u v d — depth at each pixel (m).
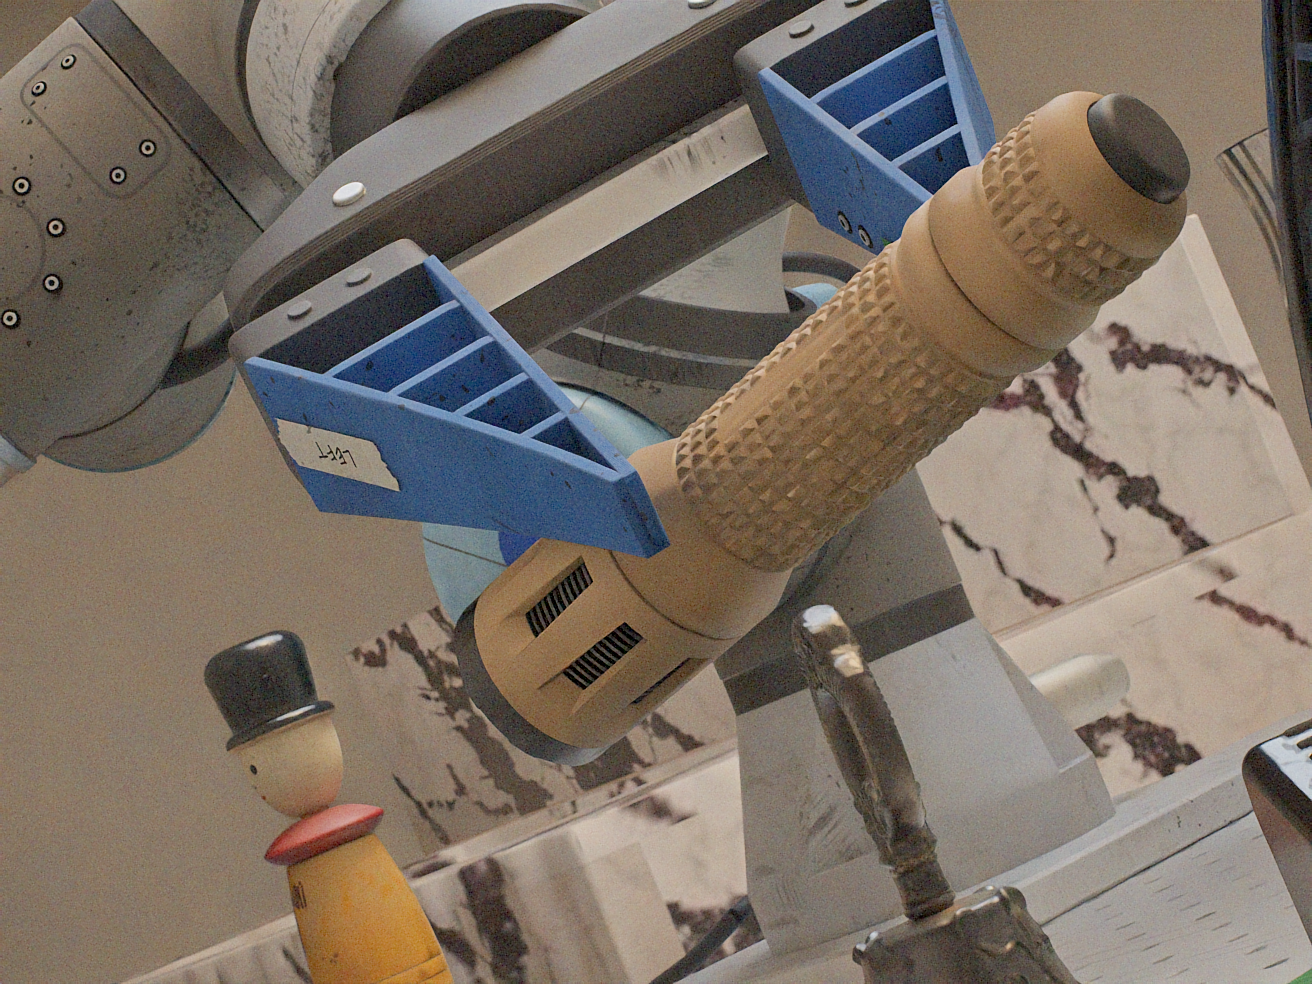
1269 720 1.974
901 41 0.573
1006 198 0.472
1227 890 0.950
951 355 0.483
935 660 1.147
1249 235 3.960
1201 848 1.094
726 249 1.037
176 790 4.632
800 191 0.579
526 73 0.589
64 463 0.834
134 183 0.680
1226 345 2.034
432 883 1.858
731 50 0.582
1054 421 2.174
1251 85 3.908
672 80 0.580
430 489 0.533
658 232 0.589
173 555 4.747
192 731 4.677
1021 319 0.476
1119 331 2.103
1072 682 1.205
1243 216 3.960
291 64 0.632
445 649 2.854
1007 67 4.150
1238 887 0.946
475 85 0.593
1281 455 2.033
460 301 0.541
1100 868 1.084
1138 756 1.918
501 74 0.593
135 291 0.688
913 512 1.164
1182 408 2.078
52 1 4.904
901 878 0.671
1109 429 2.135
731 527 0.509
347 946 0.987
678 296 1.033
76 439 0.753
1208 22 3.929
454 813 2.921
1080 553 2.190
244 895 4.648
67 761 4.538
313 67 0.622
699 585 0.514
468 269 0.571
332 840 0.990
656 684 0.534
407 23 0.608
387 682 2.948
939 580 1.162
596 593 0.520
